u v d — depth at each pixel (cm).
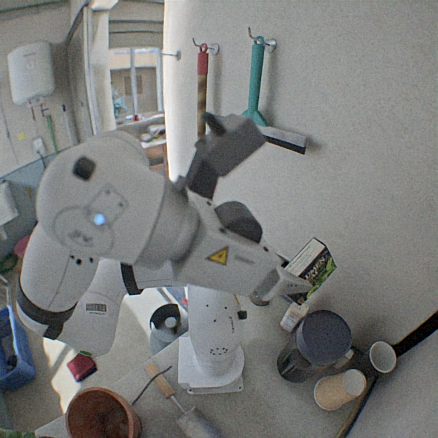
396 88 19.6
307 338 32.8
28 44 68.3
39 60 85.8
